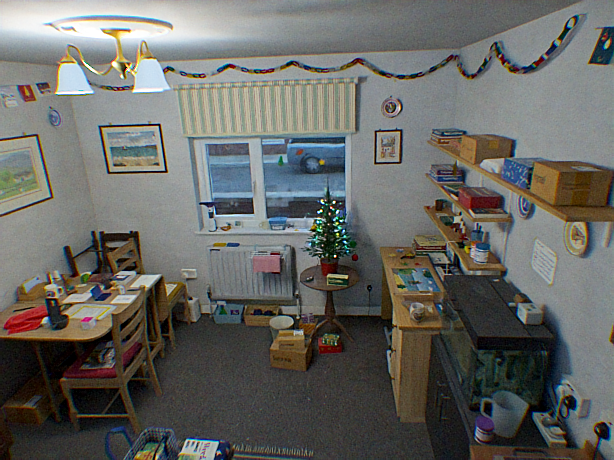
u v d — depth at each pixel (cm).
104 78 344.8
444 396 206.8
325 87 326.0
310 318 366.7
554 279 175.5
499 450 149.9
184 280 403.0
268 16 162.9
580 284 156.1
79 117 357.8
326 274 345.1
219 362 334.2
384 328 370.8
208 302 409.0
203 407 285.8
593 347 147.9
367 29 205.1
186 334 375.7
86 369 256.1
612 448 132.4
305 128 338.7
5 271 283.7
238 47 259.9
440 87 325.1
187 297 382.9
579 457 145.6
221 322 391.1
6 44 207.7
